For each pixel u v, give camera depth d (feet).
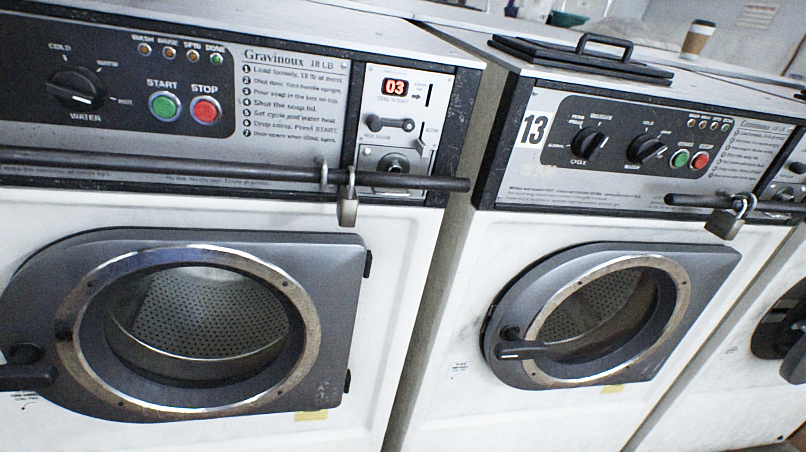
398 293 2.179
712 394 3.635
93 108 1.383
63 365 1.844
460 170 2.174
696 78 2.784
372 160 1.709
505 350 2.207
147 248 1.629
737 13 16.155
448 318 2.329
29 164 1.305
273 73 1.467
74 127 1.423
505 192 1.963
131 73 1.374
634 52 3.426
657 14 19.627
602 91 1.762
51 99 1.364
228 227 1.784
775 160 2.218
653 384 3.312
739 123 2.044
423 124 1.672
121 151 1.497
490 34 2.935
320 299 1.960
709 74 3.418
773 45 14.931
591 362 2.865
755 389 3.776
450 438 3.021
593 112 1.833
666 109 1.907
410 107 1.617
